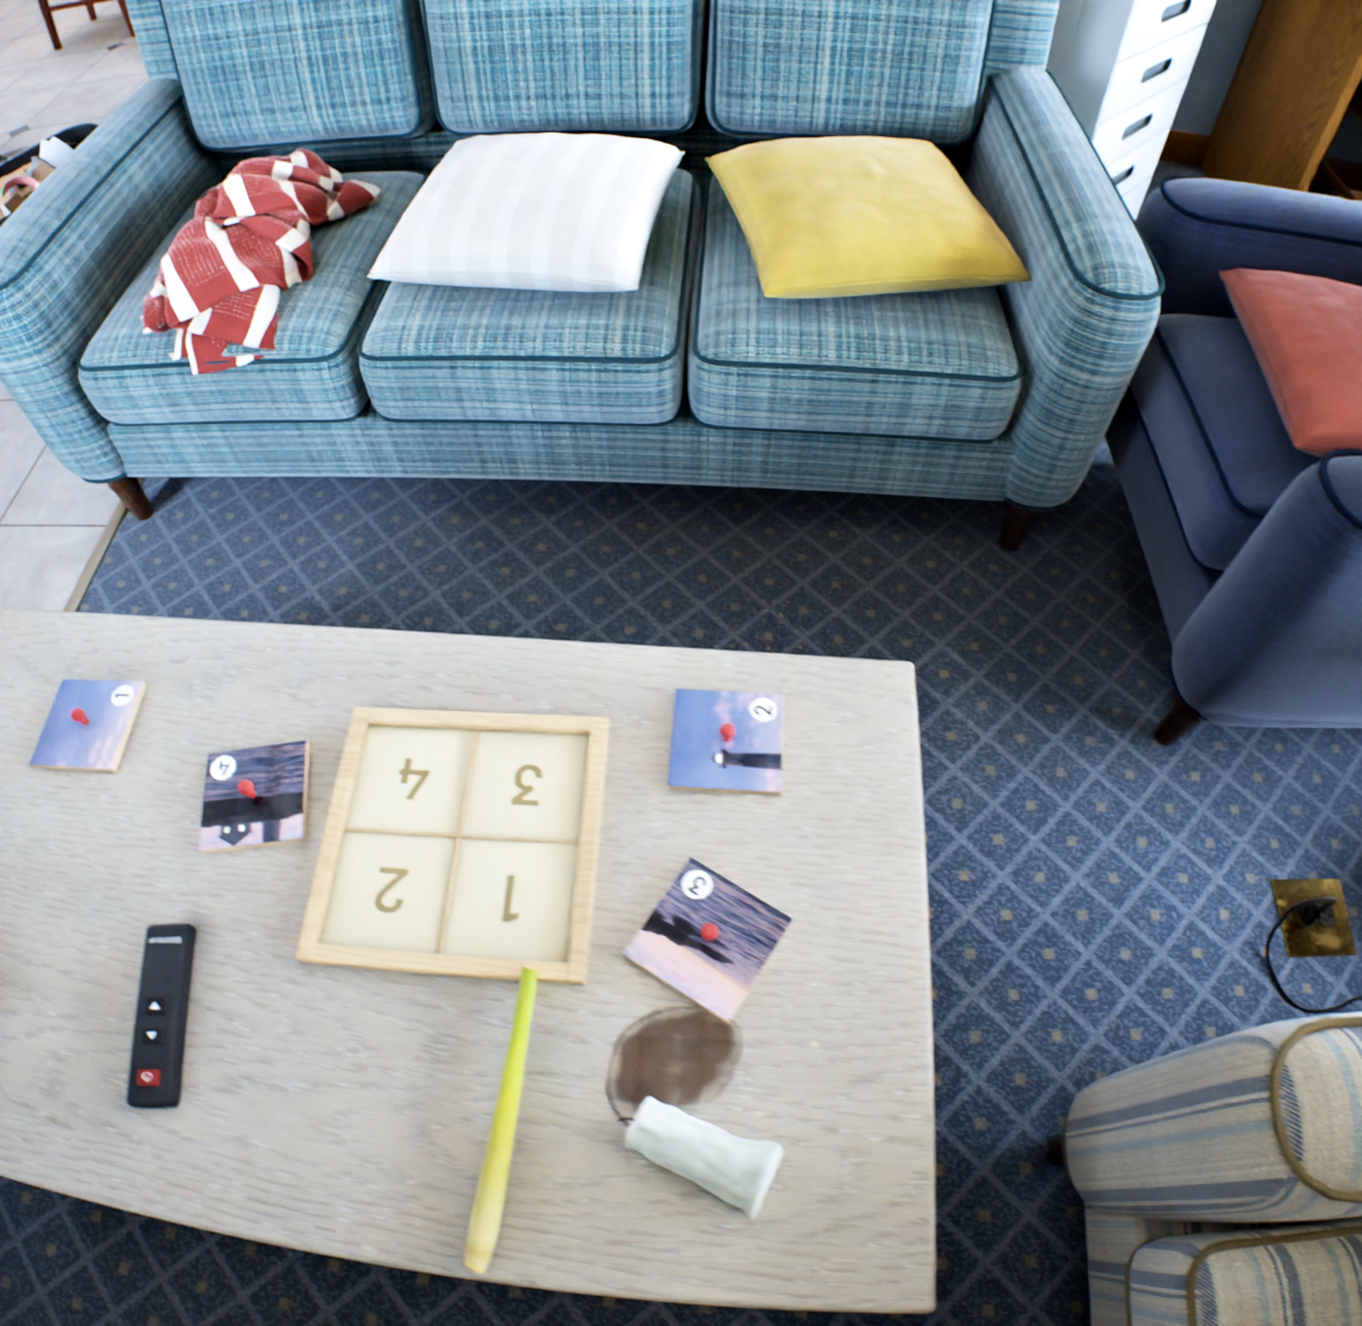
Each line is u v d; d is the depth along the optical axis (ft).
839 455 4.525
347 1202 2.107
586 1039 2.353
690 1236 2.076
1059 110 4.333
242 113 4.685
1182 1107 2.167
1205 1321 1.952
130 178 4.462
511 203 3.941
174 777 2.781
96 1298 3.049
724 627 4.882
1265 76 6.684
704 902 2.536
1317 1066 1.831
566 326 4.047
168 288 3.933
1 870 2.588
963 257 3.889
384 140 5.233
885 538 5.221
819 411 4.148
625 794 2.754
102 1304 3.038
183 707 2.927
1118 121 5.530
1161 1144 2.240
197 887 2.577
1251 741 4.457
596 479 4.810
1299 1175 1.732
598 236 3.878
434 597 5.010
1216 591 3.602
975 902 4.029
